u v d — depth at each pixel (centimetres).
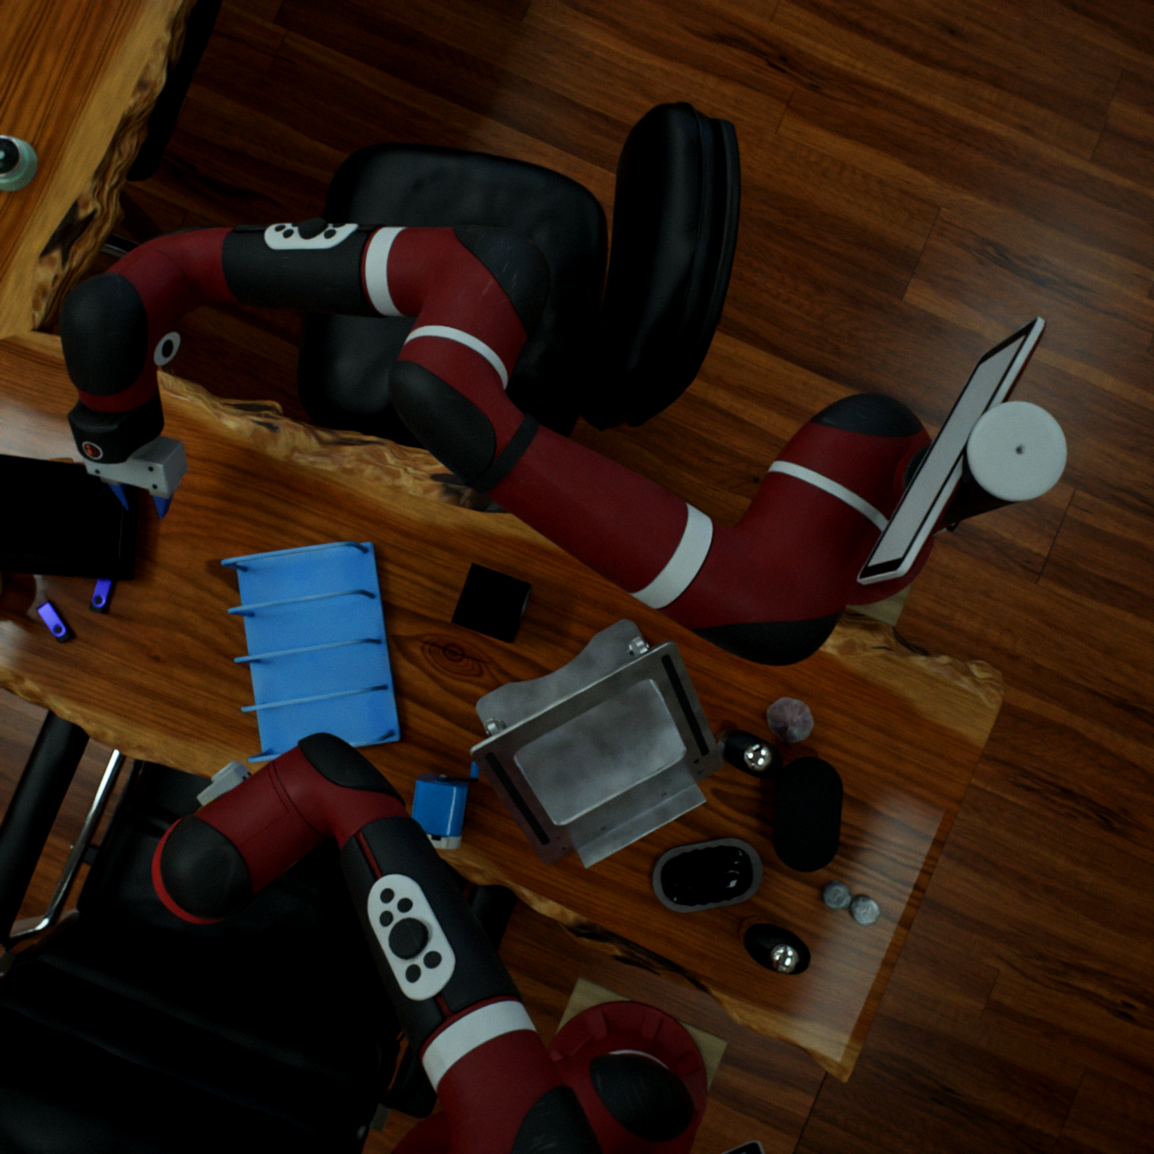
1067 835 247.9
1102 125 254.7
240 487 171.5
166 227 250.1
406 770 170.2
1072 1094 245.7
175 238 145.3
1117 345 252.6
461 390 122.4
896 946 170.3
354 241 135.7
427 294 130.3
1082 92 254.9
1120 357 252.5
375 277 134.7
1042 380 252.0
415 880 108.7
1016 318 252.5
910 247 252.7
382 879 108.5
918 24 254.9
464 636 171.1
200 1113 156.1
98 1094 152.5
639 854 170.2
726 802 170.8
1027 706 249.0
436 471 173.8
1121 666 249.7
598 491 126.5
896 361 251.6
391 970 105.5
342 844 113.0
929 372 251.7
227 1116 157.6
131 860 194.4
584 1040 166.7
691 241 159.3
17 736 244.9
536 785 169.7
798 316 251.7
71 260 173.8
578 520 127.0
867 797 171.2
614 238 180.4
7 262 172.3
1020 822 247.9
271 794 116.3
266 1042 177.7
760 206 252.5
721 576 131.2
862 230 252.7
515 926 245.1
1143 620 250.2
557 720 139.8
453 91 252.4
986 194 253.5
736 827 170.7
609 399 166.8
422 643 171.0
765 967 160.0
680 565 129.8
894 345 251.8
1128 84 255.1
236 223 250.4
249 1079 168.2
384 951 106.4
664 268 159.8
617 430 249.9
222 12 252.3
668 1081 136.3
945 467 120.1
